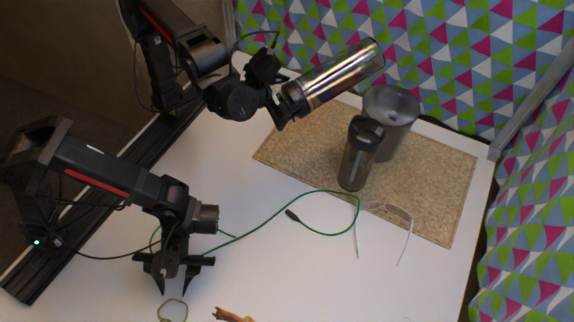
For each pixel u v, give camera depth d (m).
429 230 0.959
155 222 0.962
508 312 0.683
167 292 0.860
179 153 1.089
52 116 0.574
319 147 1.107
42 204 0.684
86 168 0.583
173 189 0.694
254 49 1.340
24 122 2.142
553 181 0.716
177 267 0.721
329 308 0.847
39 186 0.615
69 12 1.528
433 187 1.034
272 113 0.717
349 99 1.228
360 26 1.072
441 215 0.984
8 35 1.911
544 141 0.852
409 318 0.837
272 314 0.837
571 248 0.549
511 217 0.850
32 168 0.547
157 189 0.669
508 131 1.026
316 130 1.144
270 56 0.654
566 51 0.802
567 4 0.776
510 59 0.918
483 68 0.975
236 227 0.958
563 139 0.731
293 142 1.116
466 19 0.905
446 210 0.993
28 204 0.676
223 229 0.954
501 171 1.032
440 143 1.124
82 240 0.912
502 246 0.803
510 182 0.957
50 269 0.846
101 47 1.626
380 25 1.023
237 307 0.845
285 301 0.854
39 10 1.611
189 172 1.052
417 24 0.965
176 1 1.435
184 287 0.797
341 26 1.086
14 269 0.842
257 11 1.210
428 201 1.008
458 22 0.916
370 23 1.044
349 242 0.940
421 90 1.118
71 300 0.844
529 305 0.616
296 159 1.080
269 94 0.710
